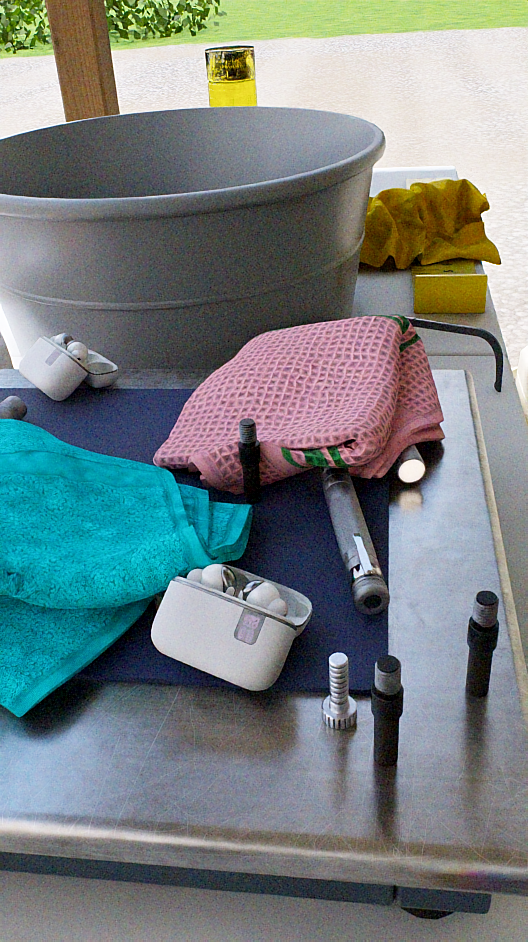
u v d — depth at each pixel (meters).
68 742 0.361
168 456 0.526
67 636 0.392
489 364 0.843
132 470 0.478
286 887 0.361
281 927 0.373
